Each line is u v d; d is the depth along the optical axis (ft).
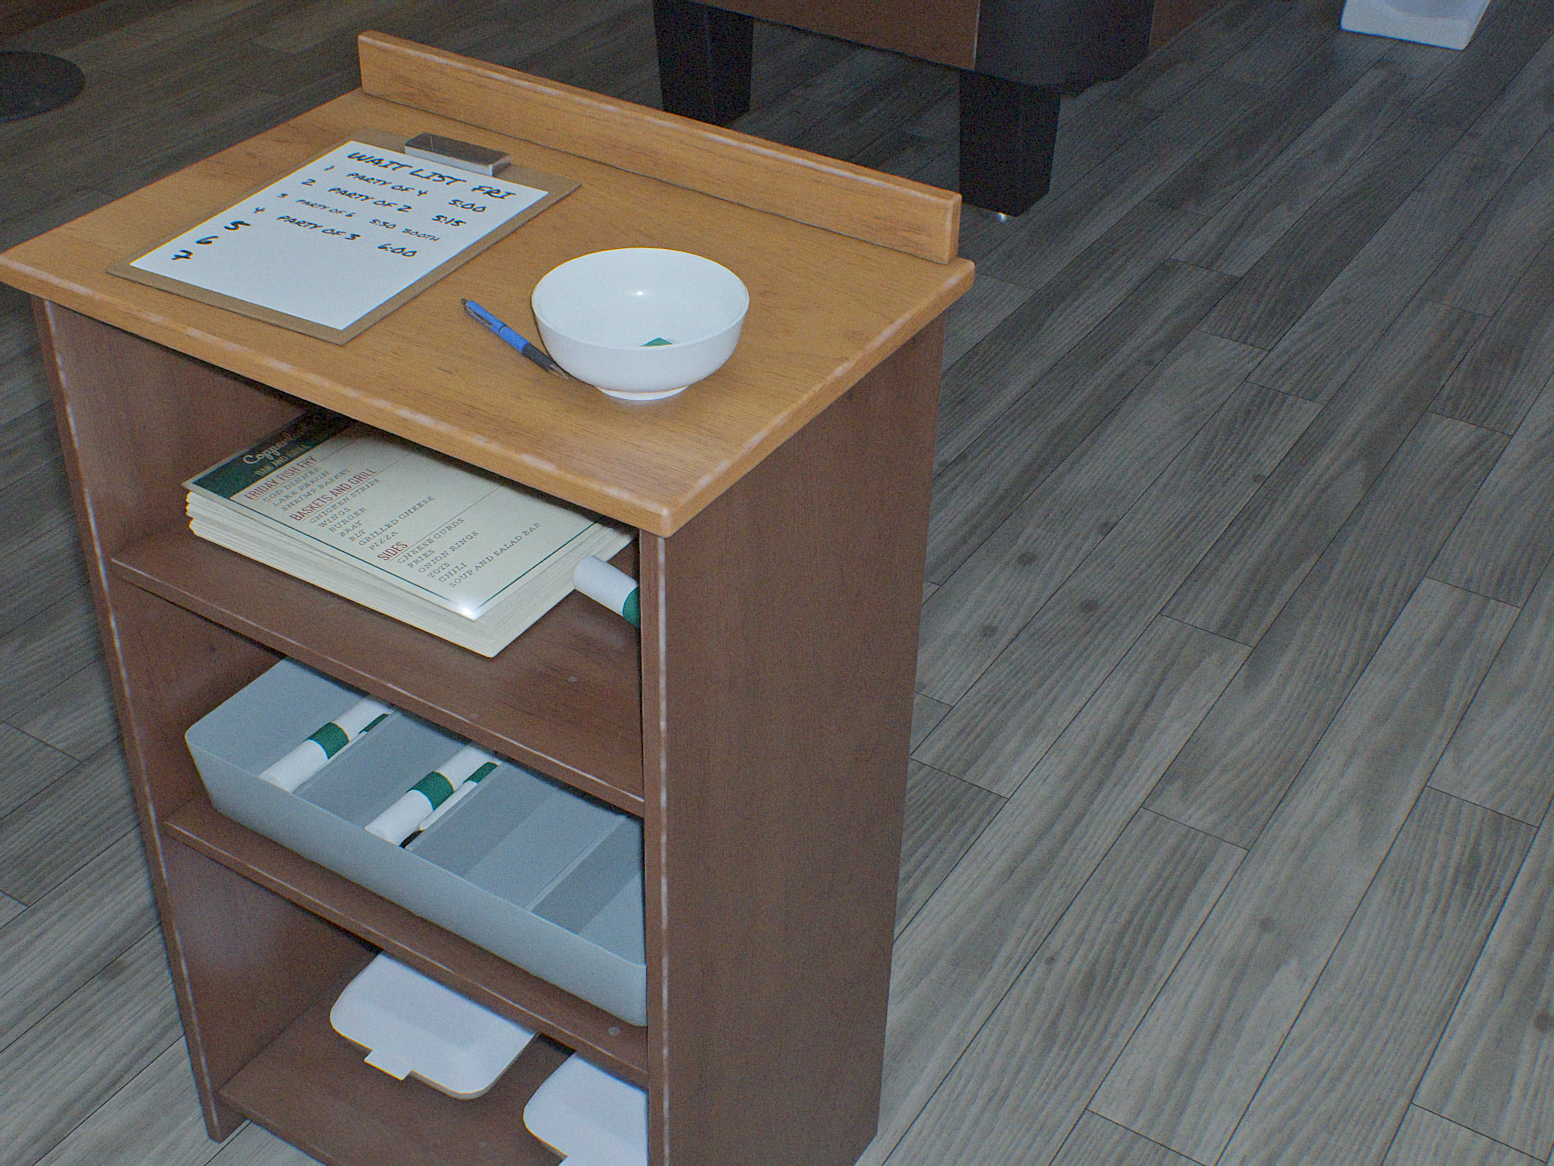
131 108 14.427
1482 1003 7.749
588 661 5.301
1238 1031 7.601
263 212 5.271
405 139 5.687
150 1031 7.463
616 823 5.828
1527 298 12.576
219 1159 7.002
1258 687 9.312
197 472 5.817
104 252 5.101
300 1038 7.115
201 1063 6.806
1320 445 11.076
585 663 5.293
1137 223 13.311
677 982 5.186
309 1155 7.026
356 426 5.948
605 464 4.348
